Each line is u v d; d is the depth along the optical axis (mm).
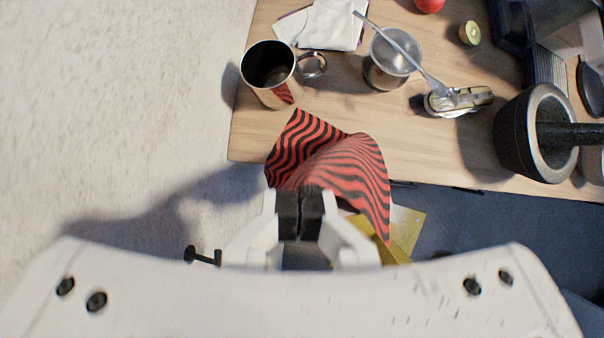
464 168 370
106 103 131
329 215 88
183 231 275
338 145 222
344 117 386
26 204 69
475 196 1216
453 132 370
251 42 395
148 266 51
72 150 105
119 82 140
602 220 1063
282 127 394
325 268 1303
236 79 395
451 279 54
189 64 240
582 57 317
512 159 302
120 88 143
